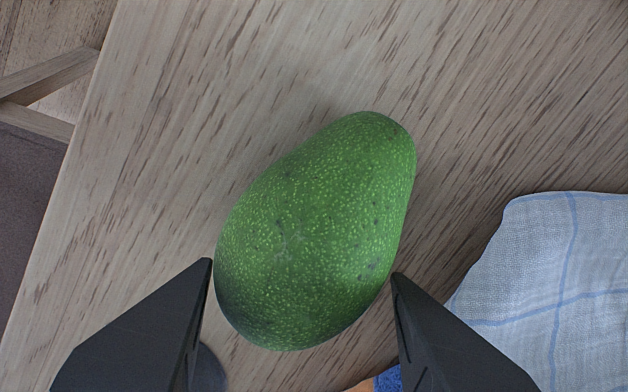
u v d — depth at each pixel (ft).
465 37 0.490
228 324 0.664
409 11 0.480
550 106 0.520
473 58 0.499
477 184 0.562
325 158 0.431
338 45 0.496
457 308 0.547
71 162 0.560
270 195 0.426
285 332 0.419
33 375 0.714
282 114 0.530
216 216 0.588
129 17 0.488
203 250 0.611
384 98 0.519
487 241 0.597
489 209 0.577
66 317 0.664
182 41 0.497
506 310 0.527
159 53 0.503
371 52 0.498
